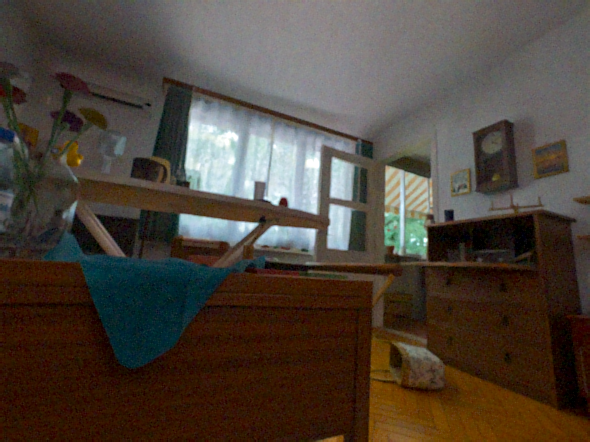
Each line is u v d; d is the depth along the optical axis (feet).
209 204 2.845
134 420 1.022
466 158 8.520
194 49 8.406
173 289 1.113
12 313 0.924
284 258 11.046
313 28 7.364
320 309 1.413
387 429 3.754
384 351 7.579
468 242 7.875
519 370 5.340
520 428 4.083
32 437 0.905
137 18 7.461
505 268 5.421
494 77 8.095
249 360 1.228
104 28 7.881
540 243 5.349
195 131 9.636
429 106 10.185
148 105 9.156
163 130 9.024
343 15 6.921
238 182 10.142
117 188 2.448
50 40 8.509
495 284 5.951
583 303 5.680
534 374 5.127
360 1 6.529
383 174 12.447
